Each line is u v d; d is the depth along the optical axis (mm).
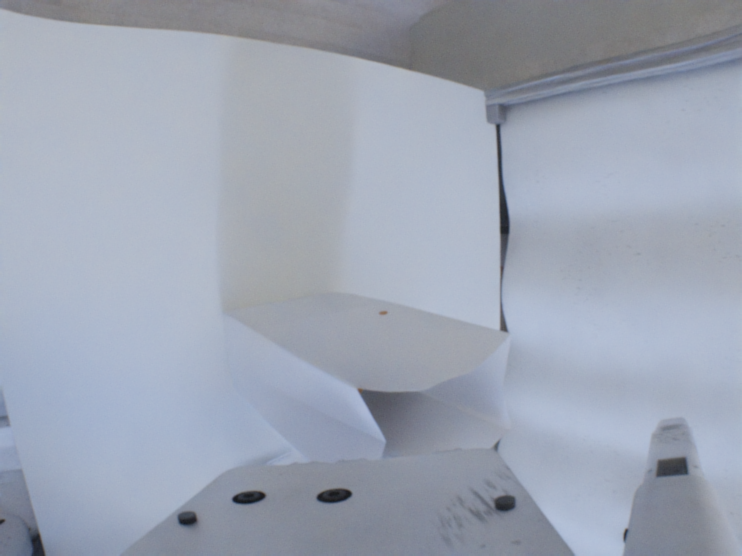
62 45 321
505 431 323
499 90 659
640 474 549
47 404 340
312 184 510
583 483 625
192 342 435
